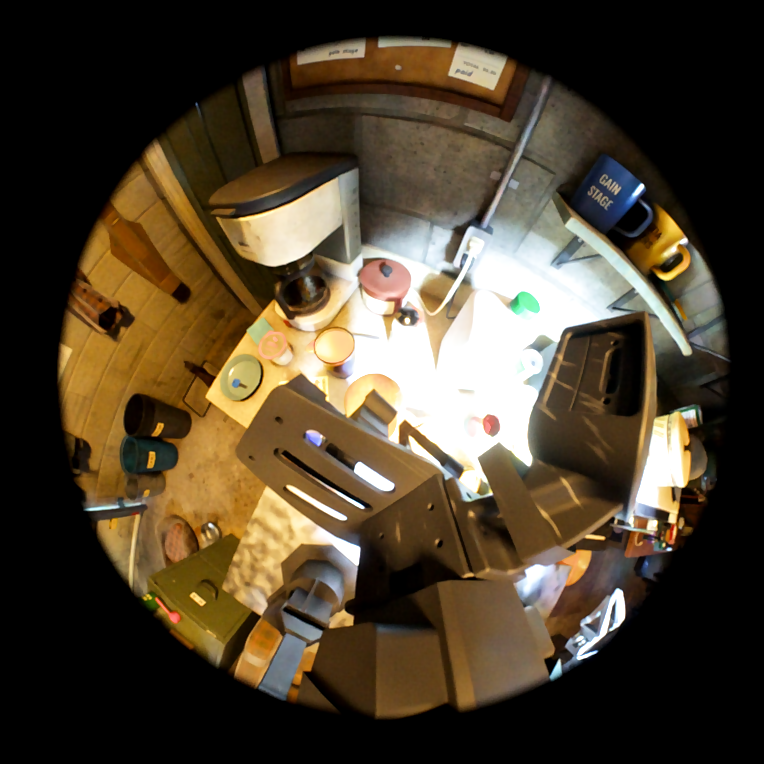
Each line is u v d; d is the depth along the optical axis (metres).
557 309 0.418
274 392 0.051
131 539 0.568
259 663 0.262
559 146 0.139
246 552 0.330
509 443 0.434
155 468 0.775
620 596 0.107
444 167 0.260
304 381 0.071
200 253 0.856
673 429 0.188
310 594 0.247
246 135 0.261
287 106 0.176
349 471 0.062
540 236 0.294
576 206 0.163
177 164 0.303
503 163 0.212
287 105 0.173
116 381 0.571
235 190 0.171
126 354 0.614
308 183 0.195
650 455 0.229
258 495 1.033
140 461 0.647
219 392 0.394
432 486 0.059
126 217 0.307
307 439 0.058
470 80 0.099
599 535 0.405
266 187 0.171
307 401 0.052
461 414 0.446
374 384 0.190
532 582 0.361
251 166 0.364
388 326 0.504
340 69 0.106
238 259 0.899
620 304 0.289
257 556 0.332
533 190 0.228
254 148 0.309
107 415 0.520
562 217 0.177
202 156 0.300
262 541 0.349
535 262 0.347
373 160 0.284
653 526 0.236
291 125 0.221
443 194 0.310
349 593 0.326
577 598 0.856
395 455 0.059
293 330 0.471
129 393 0.680
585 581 0.922
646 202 0.086
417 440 0.148
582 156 0.131
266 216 0.189
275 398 0.051
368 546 0.058
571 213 0.158
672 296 0.137
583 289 0.329
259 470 0.060
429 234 0.412
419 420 0.392
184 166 0.324
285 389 0.051
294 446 0.057
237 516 0.957
